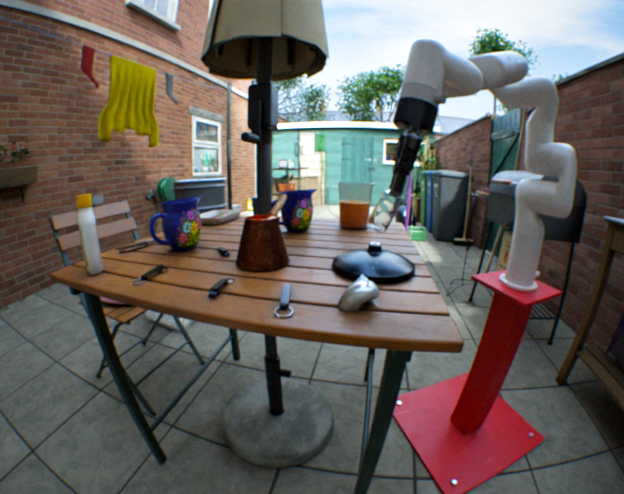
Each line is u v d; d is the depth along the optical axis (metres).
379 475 0.700
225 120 5.062
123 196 2.893
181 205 0.580
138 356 1.244
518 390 0.973
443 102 0.384
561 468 0.525
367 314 0.354
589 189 1.242
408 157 0.427
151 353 1.285
